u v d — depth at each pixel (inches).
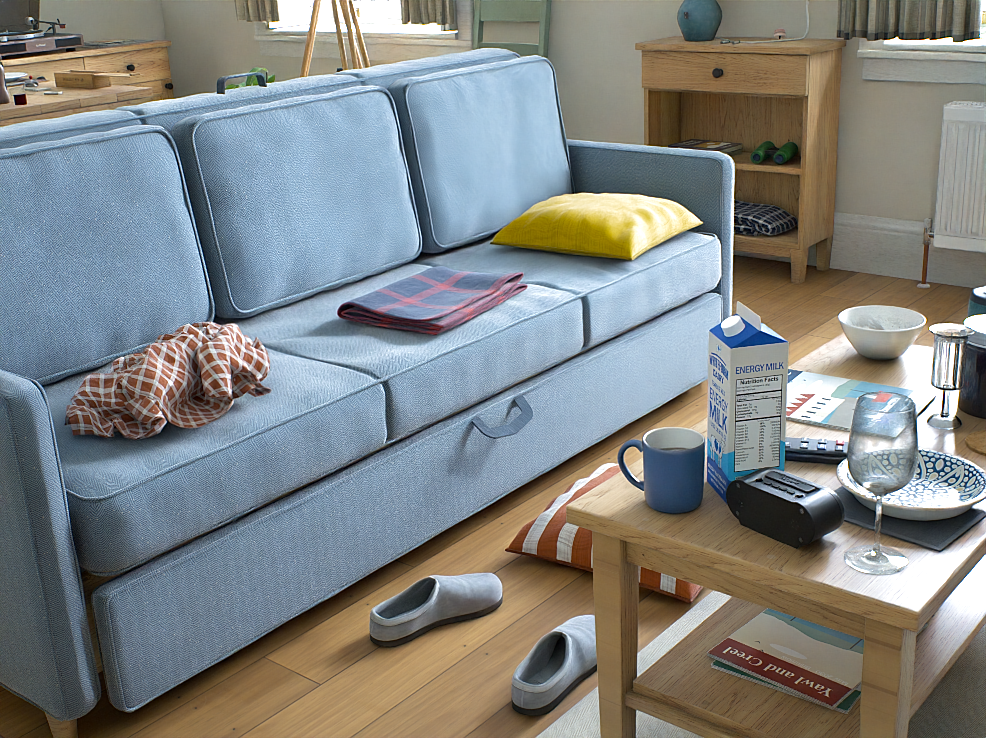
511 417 101.08
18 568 70.86
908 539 62.02
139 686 76.14
